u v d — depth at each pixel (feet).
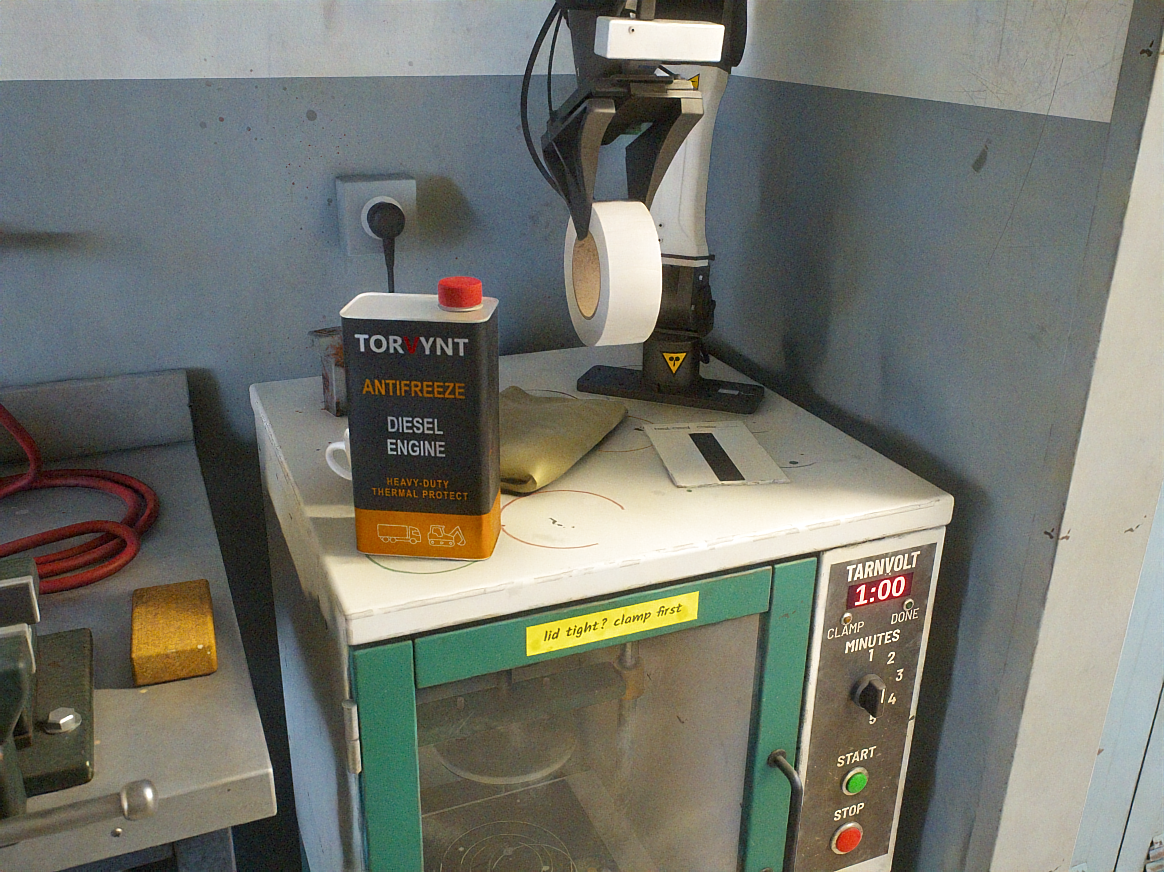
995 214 3.164
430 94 4.084
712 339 4.823
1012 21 3.009
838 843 3.464
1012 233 3.113
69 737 2.370
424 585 2.605
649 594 2.823
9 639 2.027
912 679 3.351
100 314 3.905
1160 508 4.075
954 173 3.296
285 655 4.141
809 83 3.911
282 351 4.213
